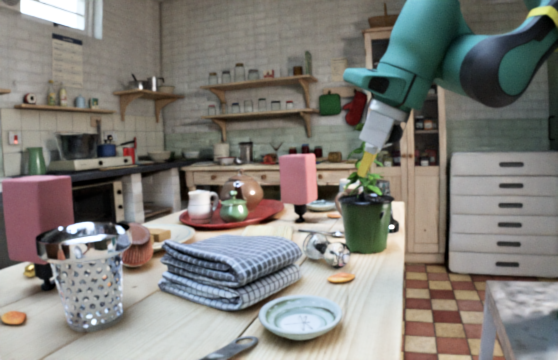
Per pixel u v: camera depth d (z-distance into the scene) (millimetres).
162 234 792
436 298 2106
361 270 591
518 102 2697
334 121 3210
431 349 1565
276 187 3438
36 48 2330
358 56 3094
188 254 497
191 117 3682
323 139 3256
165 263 531
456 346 1563
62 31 2542
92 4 2950
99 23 2947
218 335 398
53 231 438
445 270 2555
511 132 2735
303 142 3321
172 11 3664
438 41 486
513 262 2290
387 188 810
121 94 3130
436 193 2664
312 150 3299
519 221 2248
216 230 916
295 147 3209
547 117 2631
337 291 512
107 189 2424
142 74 3481
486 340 849
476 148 2839
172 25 3675
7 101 2135
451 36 505
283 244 539
